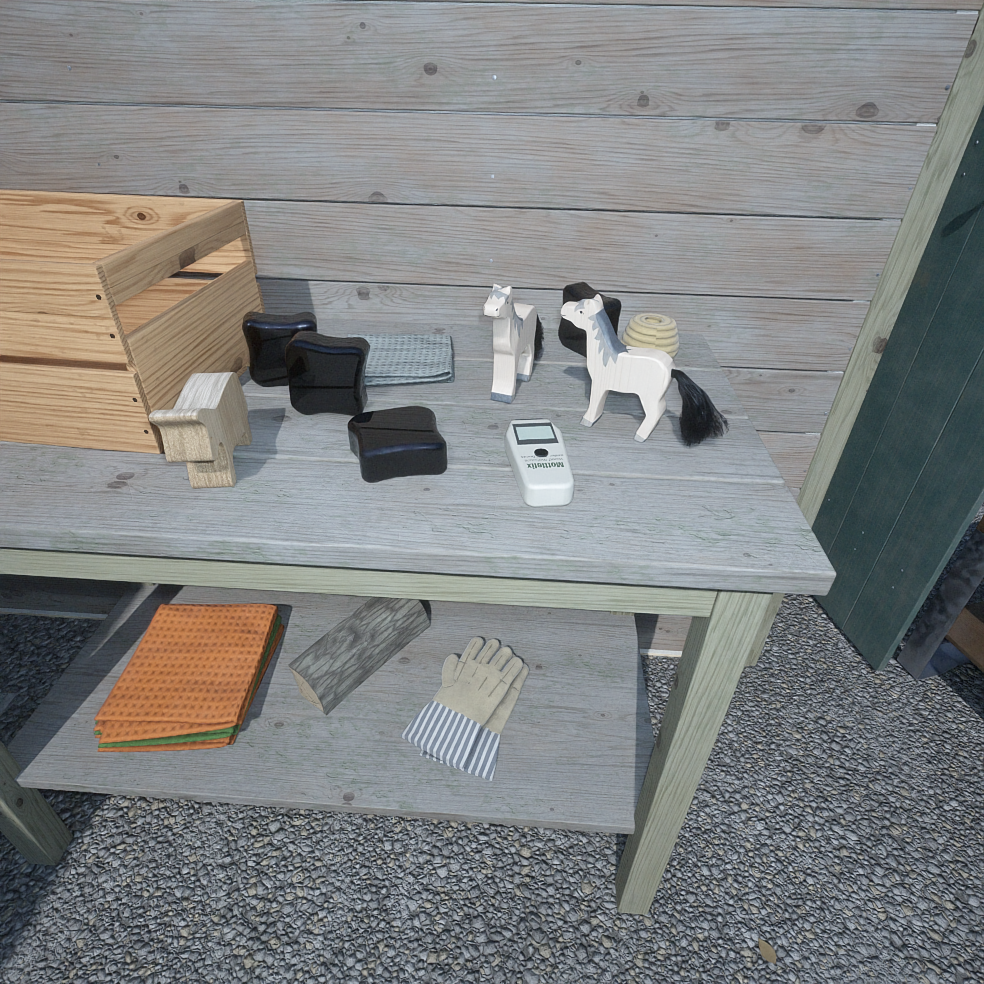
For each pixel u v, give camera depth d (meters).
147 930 0.994
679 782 0.789
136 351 0.618
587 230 0.918
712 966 0.967
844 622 1.498
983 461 1.109
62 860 1.076
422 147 0.869
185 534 0.563
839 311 0.961
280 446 0.688
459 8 0.778
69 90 0.859
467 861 1.085
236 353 0.812
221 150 0.889
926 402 1.215
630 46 0.788
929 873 1.082
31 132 0.892
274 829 1.124
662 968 0.964
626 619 1.256
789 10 0.767
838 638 1.513
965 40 0.762
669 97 0.817
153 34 0.815
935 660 1.444
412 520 0.584
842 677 1.419
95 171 0.916
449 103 0.837
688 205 0.889
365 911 1.020
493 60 0.806
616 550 0.554
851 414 1.057
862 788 1.205
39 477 0.632
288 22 0.798
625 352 0.670
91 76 0.847
